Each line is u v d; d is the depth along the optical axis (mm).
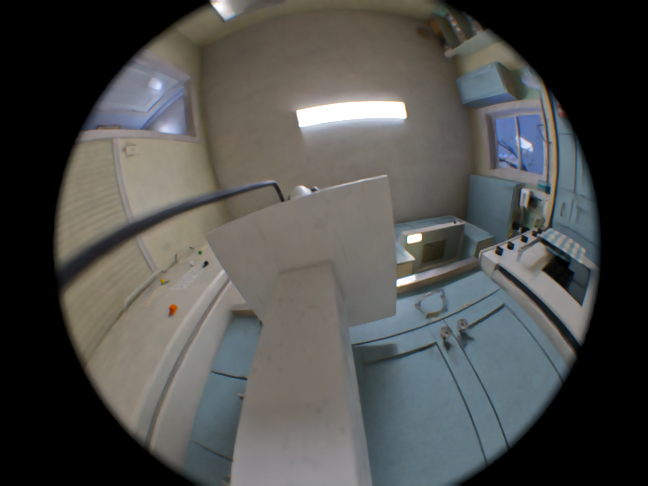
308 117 1222
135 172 455
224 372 294
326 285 215
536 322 151
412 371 252
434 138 1346
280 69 941
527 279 225
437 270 480
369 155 1484
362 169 1556
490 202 1181
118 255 368
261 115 1211
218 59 684
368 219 239
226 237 241
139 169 484
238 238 243
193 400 188
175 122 1012
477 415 88
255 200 1656
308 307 185
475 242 1056
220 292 507
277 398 89
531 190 514
